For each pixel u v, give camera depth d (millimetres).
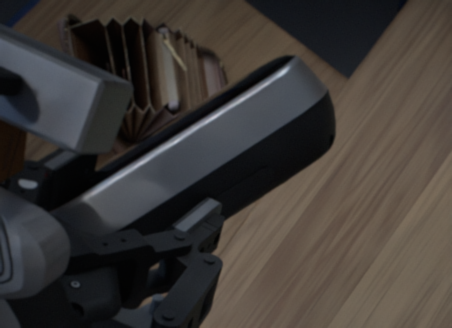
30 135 1254
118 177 569
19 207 410
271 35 1288
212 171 575
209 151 574
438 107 948
